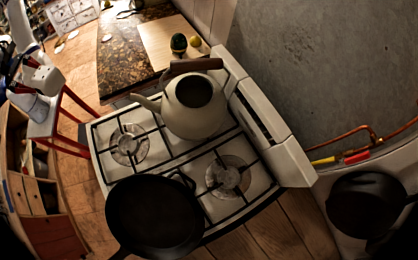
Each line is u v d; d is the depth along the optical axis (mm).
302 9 237
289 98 376
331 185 278
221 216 325
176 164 401
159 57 603
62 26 1869
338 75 220
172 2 906
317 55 252
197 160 414
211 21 587
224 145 446
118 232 214
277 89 408
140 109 482
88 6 1980
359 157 152
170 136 445
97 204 840
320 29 221
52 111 518
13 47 118
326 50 228
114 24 731
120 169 366
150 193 314
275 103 437
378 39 112
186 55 622
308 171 270
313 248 216
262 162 400
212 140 426
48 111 509
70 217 626
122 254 165
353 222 126
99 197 886
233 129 478
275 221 314
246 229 304
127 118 458
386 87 119
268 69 413
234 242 277
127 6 862
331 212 218
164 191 323
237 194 363
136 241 222
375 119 150
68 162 978
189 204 311
